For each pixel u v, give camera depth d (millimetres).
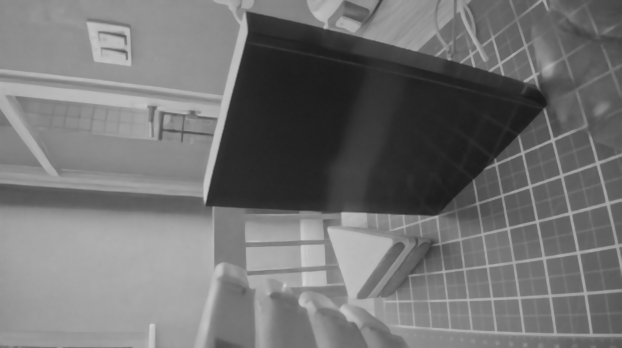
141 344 1958
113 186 1834
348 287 393
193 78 992
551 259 229
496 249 273
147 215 2042
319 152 240
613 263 190
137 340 1958
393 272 360
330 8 468
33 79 934
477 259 290
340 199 289
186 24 792
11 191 1814
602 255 197
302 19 799
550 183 235
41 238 1803
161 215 2070
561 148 229
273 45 173
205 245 2106
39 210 1841
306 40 177
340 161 251
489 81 222
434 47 358
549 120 238
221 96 1089
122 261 1919
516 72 266
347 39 192
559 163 229
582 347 200
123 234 1964
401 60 197
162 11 749
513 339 248
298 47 176
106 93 1000
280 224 2310
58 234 1841
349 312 159
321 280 2269
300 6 761
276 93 196
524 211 253
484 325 275
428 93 214
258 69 182
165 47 861
